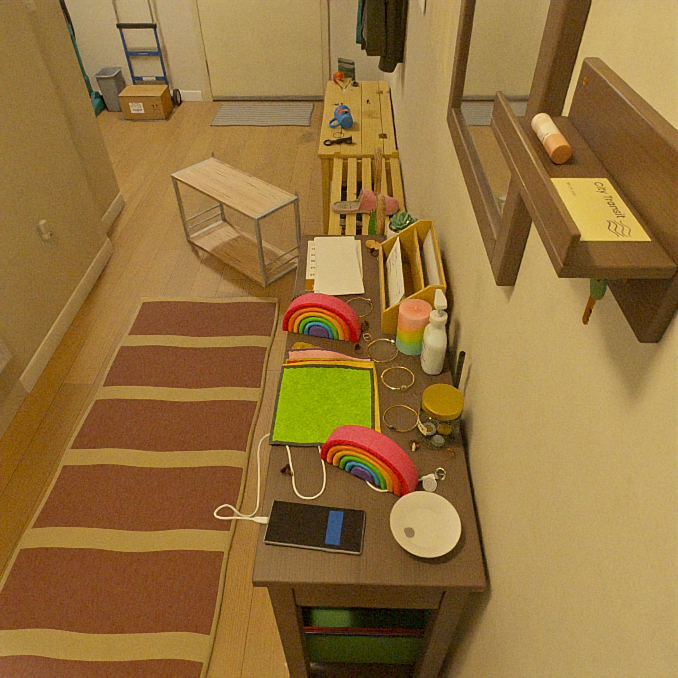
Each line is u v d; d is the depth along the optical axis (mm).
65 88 2541
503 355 746
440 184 1318
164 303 2499
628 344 407
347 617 1332
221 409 2036
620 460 417
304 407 1008
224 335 2339
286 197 2461
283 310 2465
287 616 913
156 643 1447
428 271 1209
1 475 1839
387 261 1308
